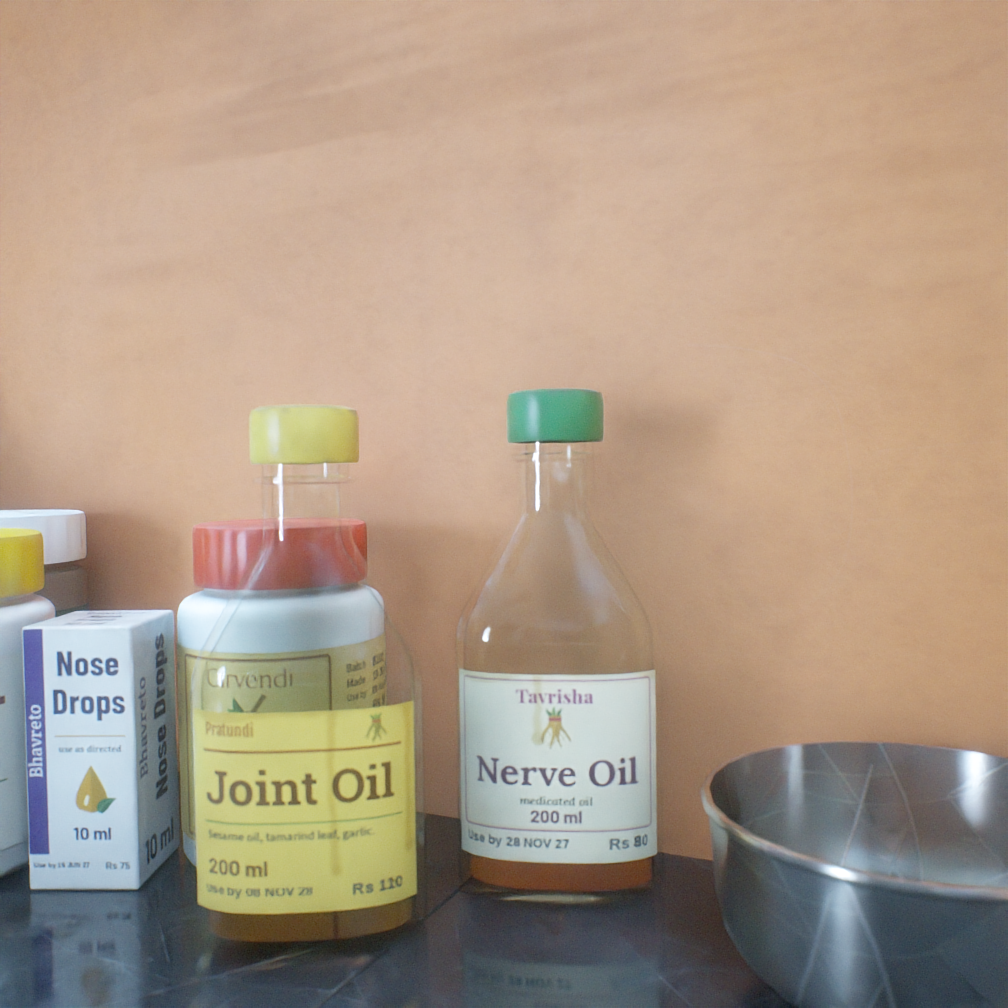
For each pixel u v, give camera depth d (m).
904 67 0.292
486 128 0.354
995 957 0.189
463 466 0.363
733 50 0.314
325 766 0.257
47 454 0.465
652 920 0.281
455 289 0.362
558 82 0.341
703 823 0.328
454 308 0.363
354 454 0.271
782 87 0.307
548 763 0.285
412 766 0.267
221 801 0.258
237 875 0.257
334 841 0.258
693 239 0.322
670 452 0.328
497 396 0.356
